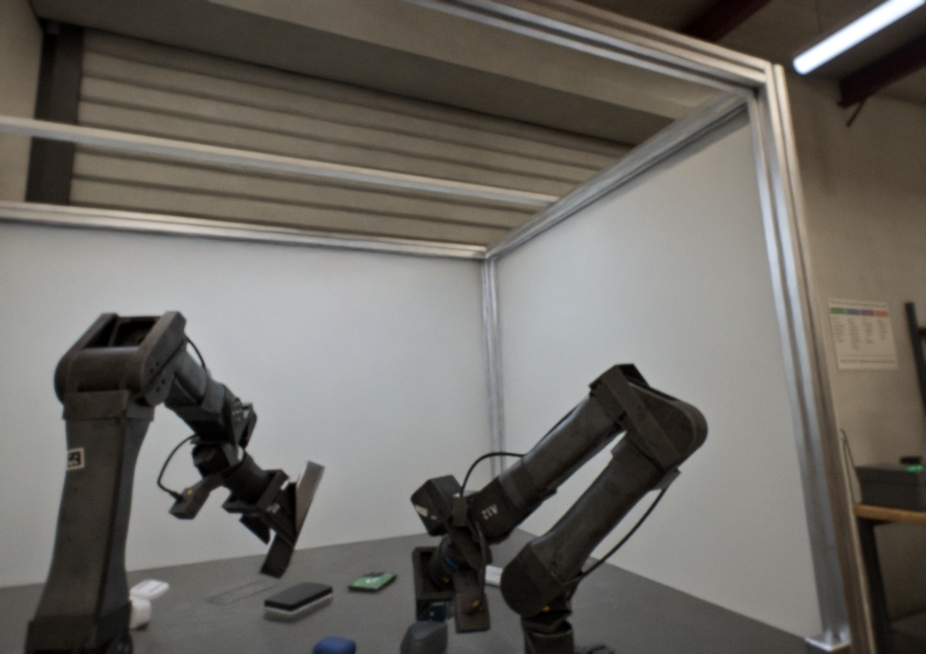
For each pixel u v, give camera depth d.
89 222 1.356
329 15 1.711
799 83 3.357
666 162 1.102
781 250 0.830
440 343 1.718
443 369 1.707
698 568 0.993
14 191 1.584
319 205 1.904
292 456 1.485
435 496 0.727
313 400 1.533
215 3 1.593
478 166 2.212
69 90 1.622
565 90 2.097
